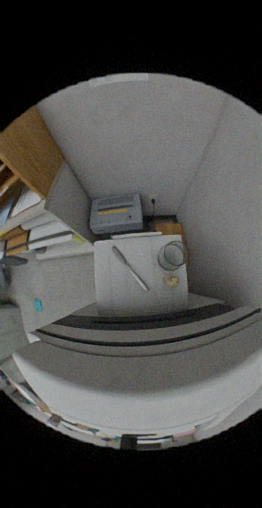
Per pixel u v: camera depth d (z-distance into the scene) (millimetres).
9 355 473
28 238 642
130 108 171
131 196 753
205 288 718
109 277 414
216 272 584
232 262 441
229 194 373
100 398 60
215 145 300
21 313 1113
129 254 428
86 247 1158
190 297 588
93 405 55
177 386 72
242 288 371
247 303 330
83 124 211
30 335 155
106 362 128
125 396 65
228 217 425
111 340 205
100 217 732
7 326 729
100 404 56
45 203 334
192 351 138
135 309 398
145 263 422
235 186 317
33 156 172
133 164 540
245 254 352
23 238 654
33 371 60
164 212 1141
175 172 607
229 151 244
